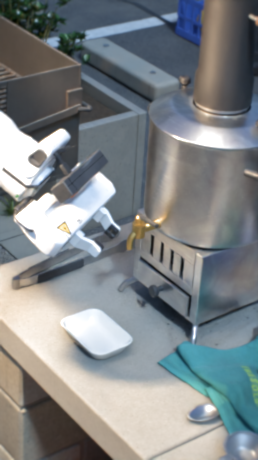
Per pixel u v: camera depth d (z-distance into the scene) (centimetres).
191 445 173.8
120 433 175.5
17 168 160.0
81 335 197.0
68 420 223.9
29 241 360.0
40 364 192.3
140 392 184.7
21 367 208.4
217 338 199.4
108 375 188.2
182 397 184.2
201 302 193.6
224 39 176.5
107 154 357.4
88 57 371.0
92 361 191.4
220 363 190.6
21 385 210.7
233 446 172.2
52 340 196.0
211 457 171.6
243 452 172.4
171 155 182.8
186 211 185.9
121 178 366.5
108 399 182.6
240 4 173.2
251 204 185.4
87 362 191.0
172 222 188.6
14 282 208.3
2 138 160.9
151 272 201.7
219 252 190.2
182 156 181.3
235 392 180.5
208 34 177.8
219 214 184.8
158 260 199.7
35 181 161.5
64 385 186.7
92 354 189.8
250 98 184.4
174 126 181.9
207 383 186.9
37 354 192.5
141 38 528.3
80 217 161.7
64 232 157.6
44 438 221.9
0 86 224.0
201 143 178.4
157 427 177.1
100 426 179.8
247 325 203.5
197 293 192.2
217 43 177.3
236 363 191.6
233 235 187.4
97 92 375.1
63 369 188.9
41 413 217.6
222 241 187.7
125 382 186.8
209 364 190.1
